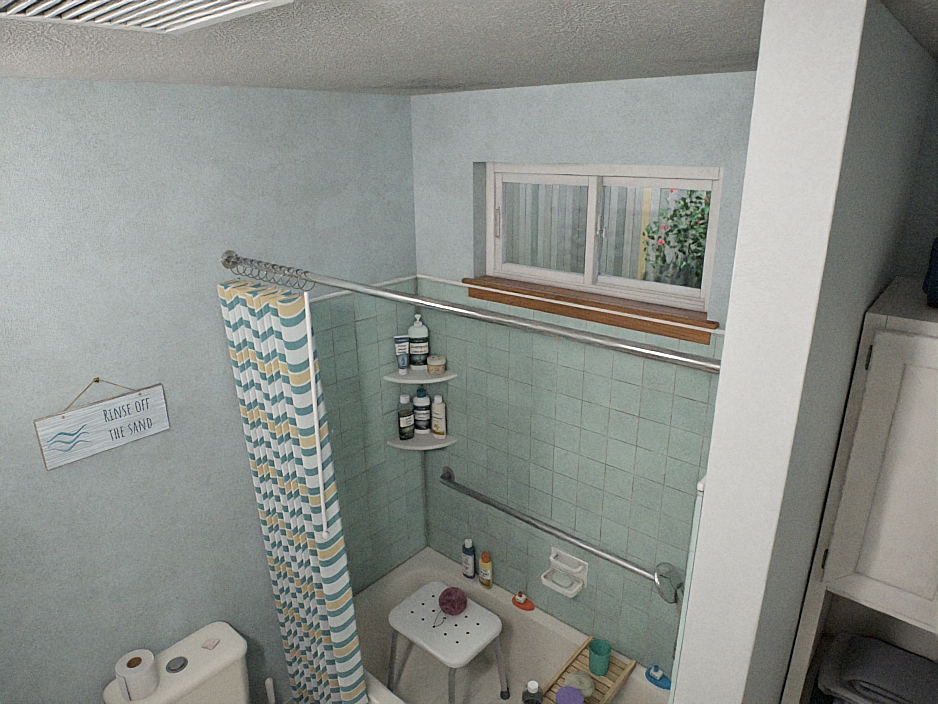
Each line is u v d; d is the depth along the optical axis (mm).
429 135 2306
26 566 1628
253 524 2173
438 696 2532
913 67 1047
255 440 1977
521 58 1290
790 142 765
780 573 1029
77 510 1703
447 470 2710
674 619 2115
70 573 1721
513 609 2573
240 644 2006
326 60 1277
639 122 1764
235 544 2132
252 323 1750
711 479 956
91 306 1627
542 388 2245
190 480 1952
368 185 2256
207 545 2047
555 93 1917
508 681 2596
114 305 1671
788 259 802
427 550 2938
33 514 1617
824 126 736
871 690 1407
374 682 2213
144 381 1777
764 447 887
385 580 2737
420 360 2544
